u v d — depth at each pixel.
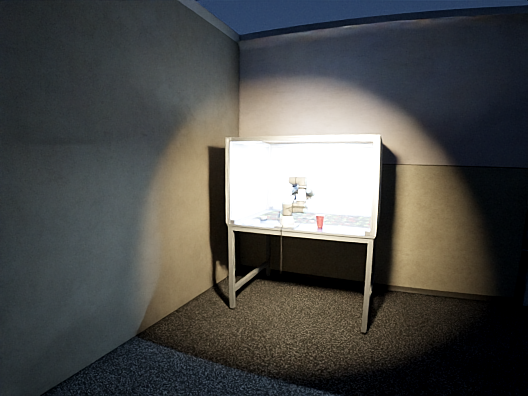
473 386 1.735
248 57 3.628
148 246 2.444
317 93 3.366
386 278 3.288
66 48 1.670
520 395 1.608
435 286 3.100
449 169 2.945
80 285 1.863
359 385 1.821
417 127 3.019
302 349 2.230
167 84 2.539
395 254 3.229
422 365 1.988
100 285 2.011
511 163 2.721
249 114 3.699
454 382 1.789
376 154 2.251
